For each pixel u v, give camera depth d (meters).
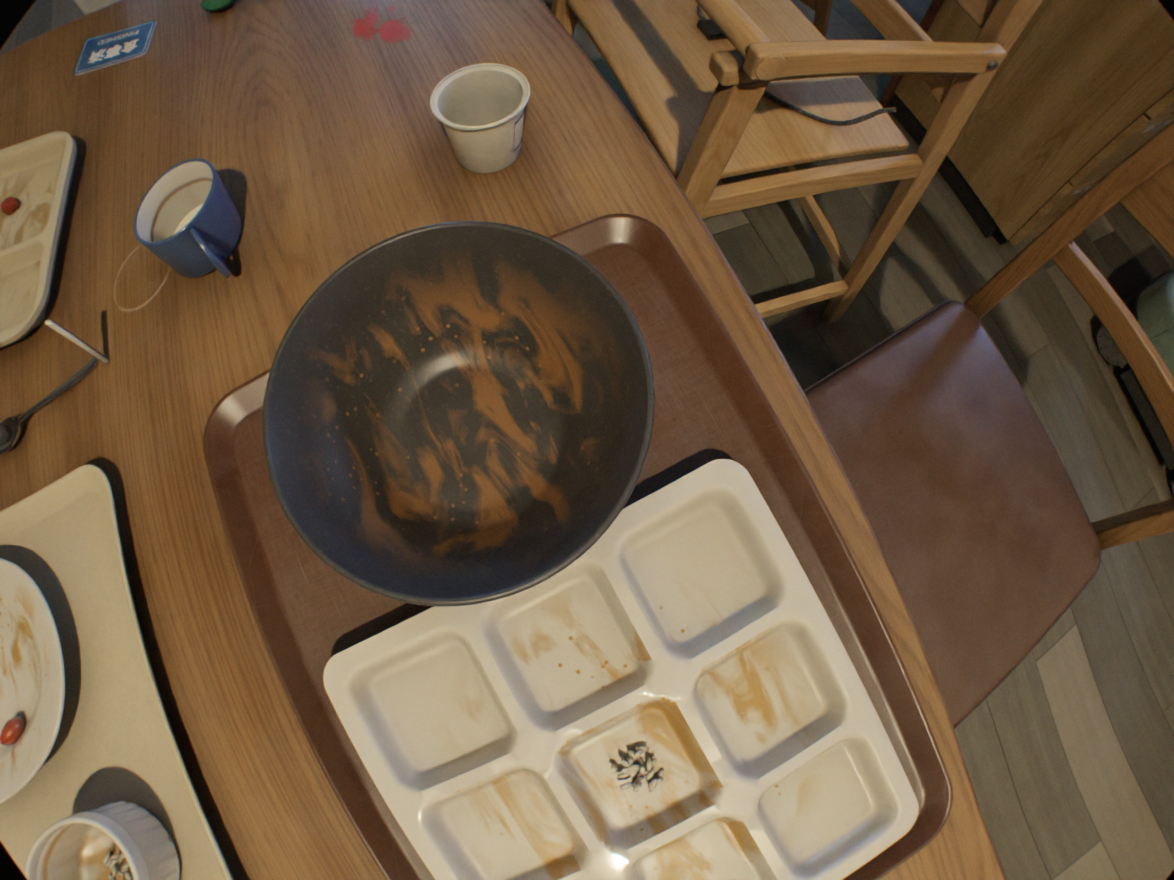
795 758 0.273
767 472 0.331
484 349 0.322
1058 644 0.998
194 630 0.303
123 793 0.265
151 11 0.455
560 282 0.284
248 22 0.443
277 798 0.280
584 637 0.302
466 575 0.254
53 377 0.341
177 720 0.287
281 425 0.255
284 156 0.390
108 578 0.301
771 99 0.638
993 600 0.589
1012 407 0.653
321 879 0.268
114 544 0.306
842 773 0.284
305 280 0.362
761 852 0.259
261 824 0.274
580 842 0.266
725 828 0.276
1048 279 1.228
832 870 0.255
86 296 0.359
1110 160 0.837
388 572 0.245
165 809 0.265
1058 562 0.602
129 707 0.280
